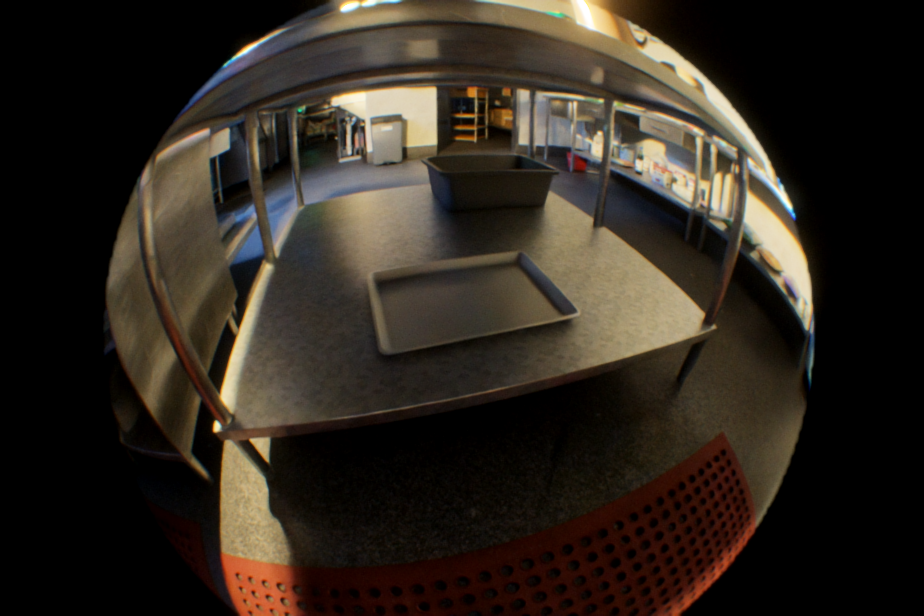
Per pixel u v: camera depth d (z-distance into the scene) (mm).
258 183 814
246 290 1353
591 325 760
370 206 1404
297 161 1336
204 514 535
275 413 558
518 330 745
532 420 848
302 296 856
